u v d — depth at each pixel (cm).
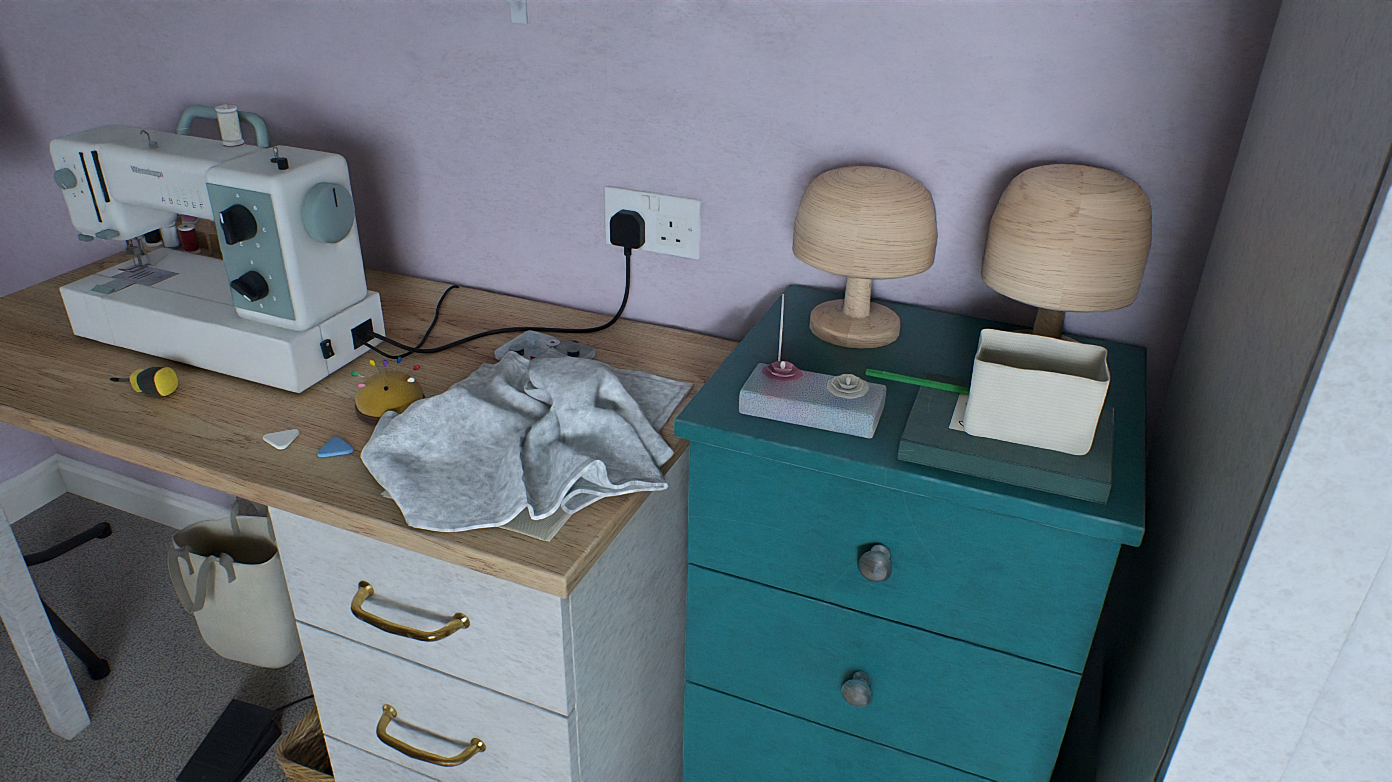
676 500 123.0
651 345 134.8
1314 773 68.1
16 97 175.1
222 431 112.7
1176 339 114.9
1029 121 110.4
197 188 115.9
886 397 102.7
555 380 110.8
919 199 105.4
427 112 141.8
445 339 135.0
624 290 142.5
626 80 127.4
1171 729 72.7
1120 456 93.5
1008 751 102.0
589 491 100.9
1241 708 67.1
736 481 99.9
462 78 136.9
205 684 176.5
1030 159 112.2
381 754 122.9
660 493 116.8
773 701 112.4
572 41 127.8
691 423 97.4
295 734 152.9
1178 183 107.3
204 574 162.9
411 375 125.6
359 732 122.6
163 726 167.8
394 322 139.5
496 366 125.8
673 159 129.9
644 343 135.3
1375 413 55.1
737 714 115.8
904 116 115.6
